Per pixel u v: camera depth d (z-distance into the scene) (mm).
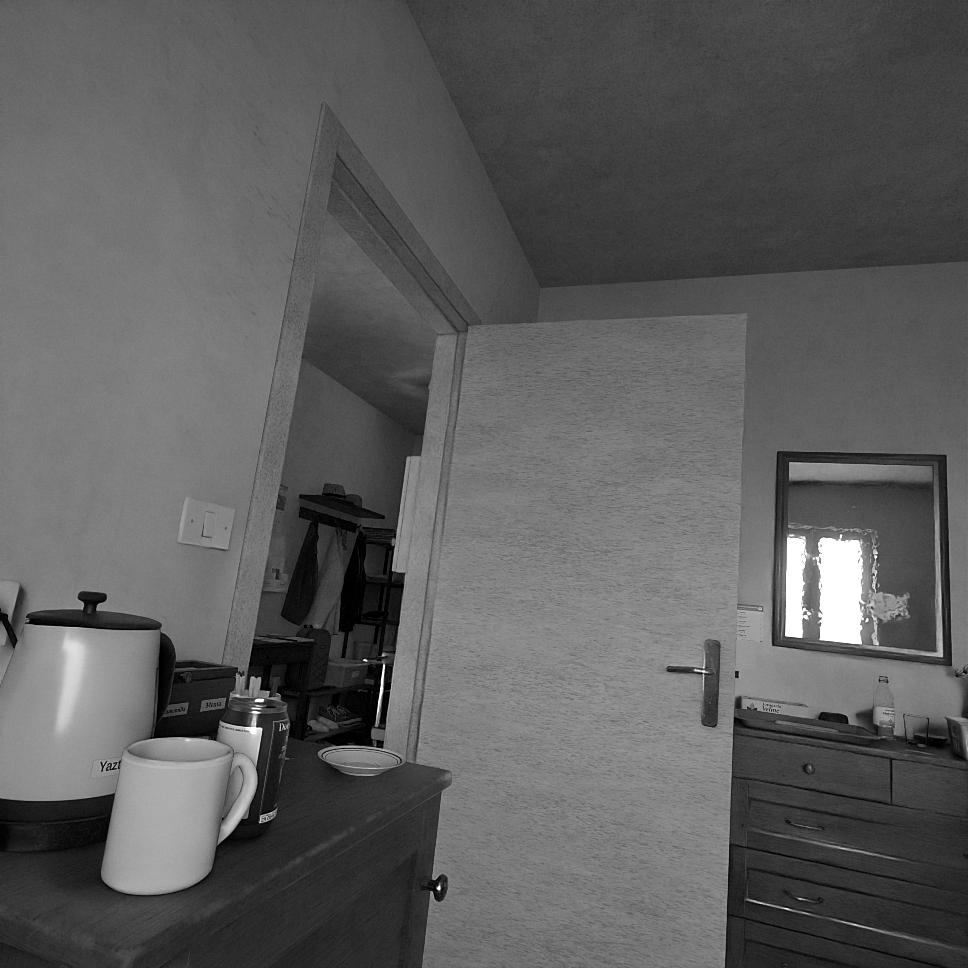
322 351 4376
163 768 469
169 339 1033
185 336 1064
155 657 611
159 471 1025
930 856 1892
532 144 2222
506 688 1945
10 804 516
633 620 1870
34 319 827
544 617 1954
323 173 1395
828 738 2043
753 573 2615
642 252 2796
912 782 1937
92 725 545
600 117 2069
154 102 987
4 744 527
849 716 2406
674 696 1792
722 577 1818
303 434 4593
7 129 786
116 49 921
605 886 1747
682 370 1980
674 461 1929
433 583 2149
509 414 2133
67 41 853
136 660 583
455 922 1849
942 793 1908
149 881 457
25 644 548
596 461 2005
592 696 1861
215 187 1113
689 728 1763
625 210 2523
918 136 2006
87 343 898
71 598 891
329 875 617
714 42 1762
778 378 2746
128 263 955
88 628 559
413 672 2091
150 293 994
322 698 4969
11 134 790
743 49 1774
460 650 2015
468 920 1839
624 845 1753
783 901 1982
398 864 765
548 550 1994
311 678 4324
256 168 1209
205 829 485
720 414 1916
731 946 1994
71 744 535
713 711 1745
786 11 1653
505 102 2051
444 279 2040
